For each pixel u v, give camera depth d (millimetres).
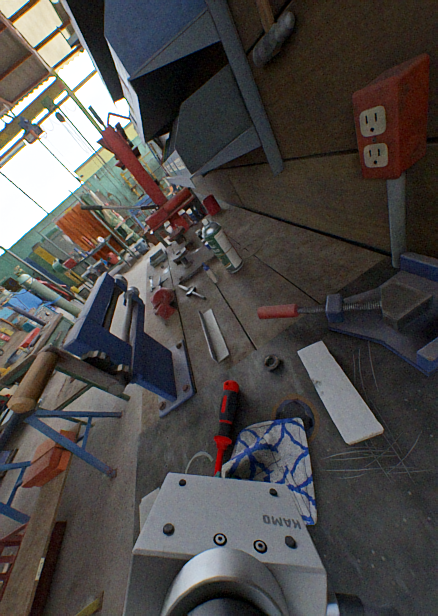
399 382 282
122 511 1315
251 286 609
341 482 251
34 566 1048
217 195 1409
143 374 421
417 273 345
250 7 337
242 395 396
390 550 203
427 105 232
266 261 650
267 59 346
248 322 519
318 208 528
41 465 1350
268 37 311
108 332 402
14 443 2705
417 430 245
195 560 108
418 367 274
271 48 319
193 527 130
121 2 347
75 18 436
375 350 322
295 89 363
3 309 3753
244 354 461
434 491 211
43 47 4965
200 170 482
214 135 475
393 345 303
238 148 483
